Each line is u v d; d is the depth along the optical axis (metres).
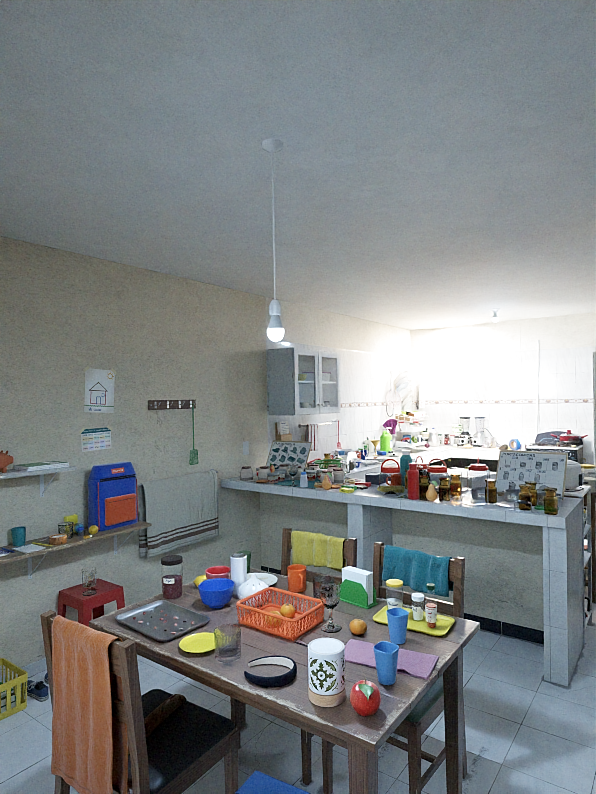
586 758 2.198
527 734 2.364
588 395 5.953
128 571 3.485
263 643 1.723
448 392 6.938
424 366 7.122
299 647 1.691
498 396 6.552
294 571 2.163
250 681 1.487
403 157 2.003
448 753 1.827
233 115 1.685
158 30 1.289
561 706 2.572
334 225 2.782
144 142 1.850
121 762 1.494
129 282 3.518
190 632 1.813
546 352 6.212
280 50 1.373
